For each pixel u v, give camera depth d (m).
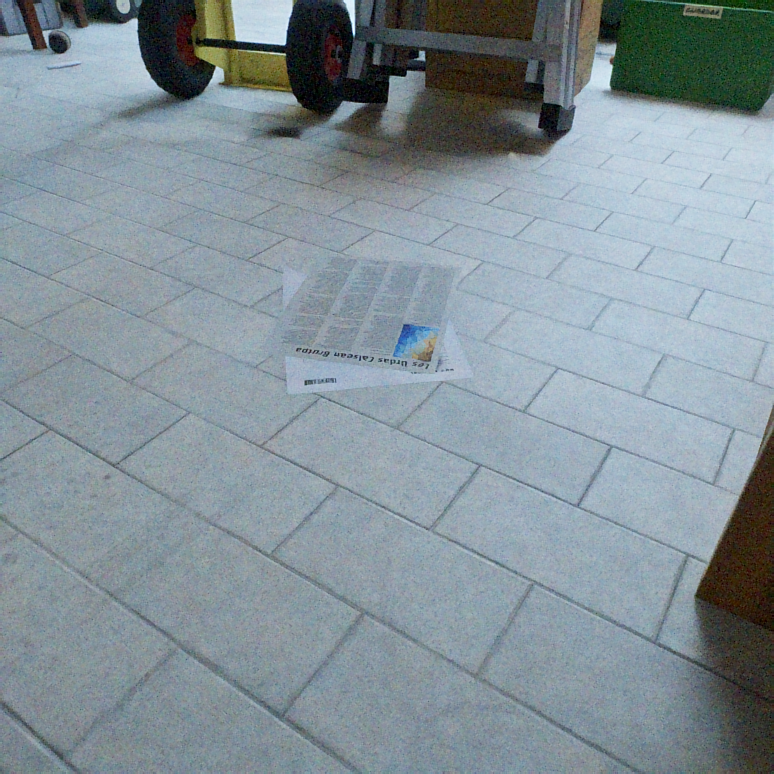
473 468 0.658
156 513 0.607
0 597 0.535
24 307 0.891
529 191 1.243
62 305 0.896
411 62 2.026
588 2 1.638
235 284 0.948
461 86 1.809
